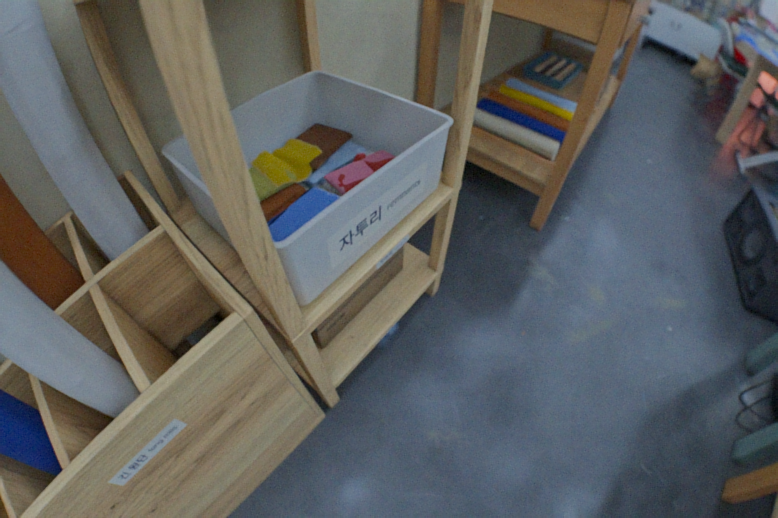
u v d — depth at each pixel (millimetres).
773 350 668
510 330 901
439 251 811
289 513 596
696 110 2100
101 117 425
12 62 190
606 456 671
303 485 639
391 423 741
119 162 491
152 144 530
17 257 287
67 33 306
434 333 894
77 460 216
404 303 814
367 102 639
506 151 1101
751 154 1763
